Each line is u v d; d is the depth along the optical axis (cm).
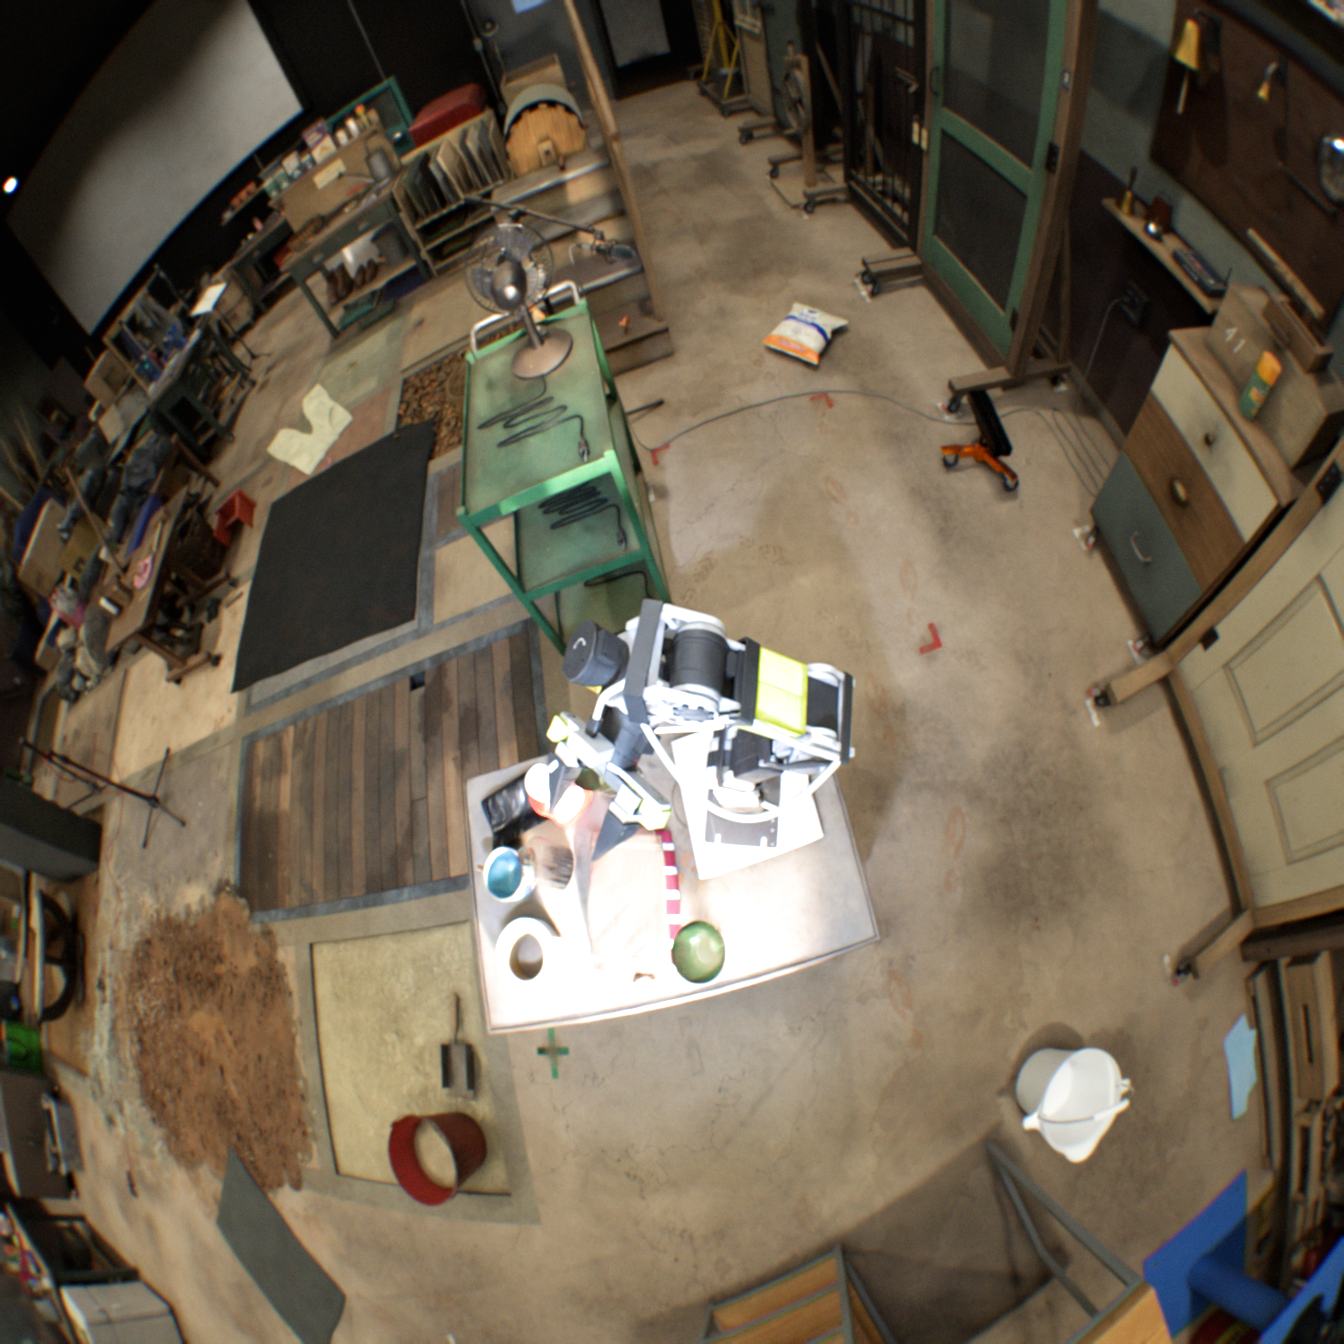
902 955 147.8
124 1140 156.0
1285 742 88.5
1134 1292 33.0
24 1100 126.7
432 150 331.5
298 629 257.7
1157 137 98.0
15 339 310.6
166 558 234.2
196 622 293.9
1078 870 141.5
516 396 151.7
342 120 402.3
